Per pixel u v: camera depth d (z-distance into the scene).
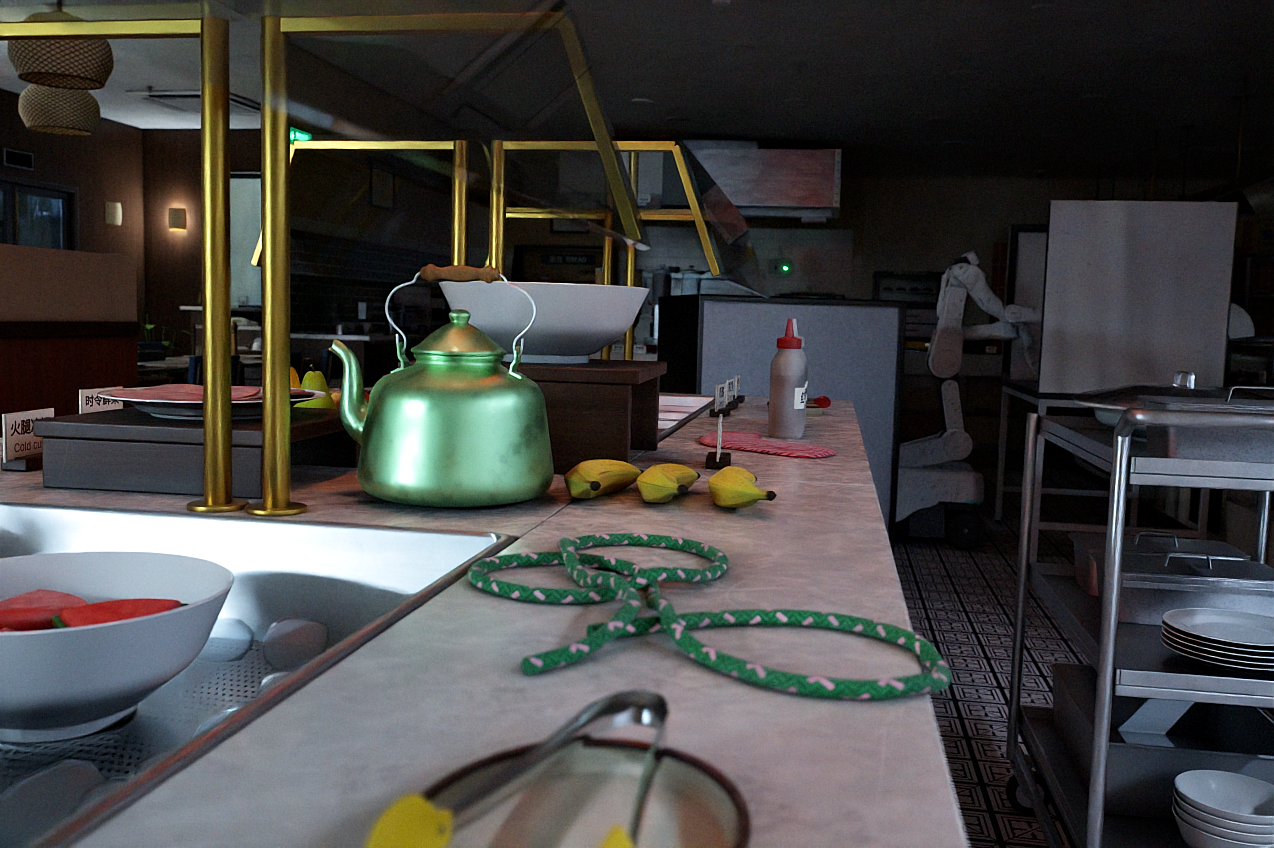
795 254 10.740
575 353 1.429
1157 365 4.895
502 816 0.408
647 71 6.376
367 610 0.982
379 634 0.661
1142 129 7.742
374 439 1.083
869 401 4.363
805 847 0.406
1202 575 2.020
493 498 1.068
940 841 0.414
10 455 1.230
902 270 10.586
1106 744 1.717
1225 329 4.828
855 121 7.756
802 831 0.418
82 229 10.911
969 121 7.631
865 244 10.622
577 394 1.329
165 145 11.754
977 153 9.019
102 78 4.941
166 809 0.421
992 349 9.894
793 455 1.579
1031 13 4.980
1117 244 4.865
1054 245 4.916
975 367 9.847
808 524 1.057
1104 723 1.713
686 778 0.437
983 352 10.094
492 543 0.956
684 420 2.094
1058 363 4.957
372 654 0.618
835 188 8.214
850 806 0.441
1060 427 2.193
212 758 0.470
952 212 10.461
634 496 1.192
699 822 0.408
